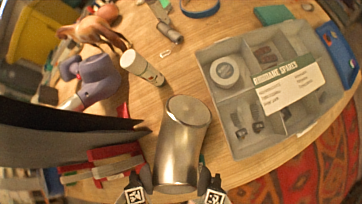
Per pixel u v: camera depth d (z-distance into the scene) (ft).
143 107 0.760
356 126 1.146
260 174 0.499
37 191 3.063
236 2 0.709
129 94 0.811
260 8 0.589
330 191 1.171
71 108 0.499
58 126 0.314
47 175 0.519
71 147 0.338
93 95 0.606
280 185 2.093
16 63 4.091
